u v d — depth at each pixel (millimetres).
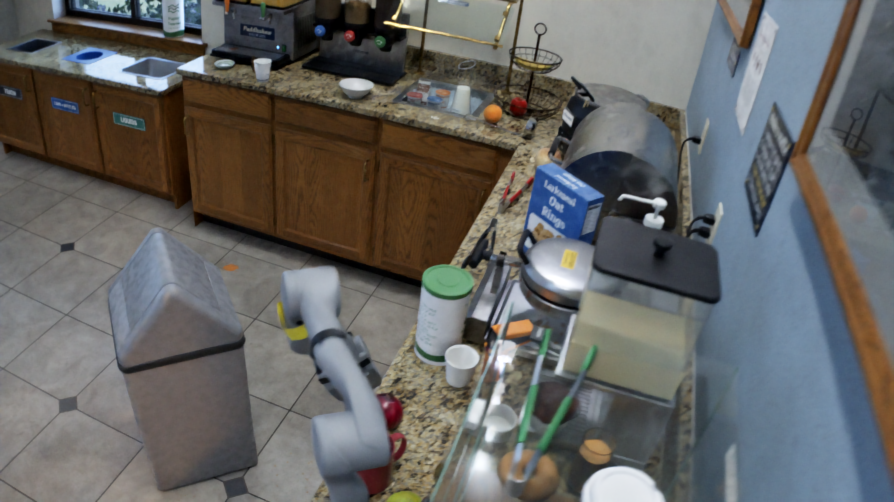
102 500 1922
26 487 1898
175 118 3205
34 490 1896
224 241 3256
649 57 2738
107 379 2369
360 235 2966
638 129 1860
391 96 2740
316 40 3118
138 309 1666
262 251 3224
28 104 3417
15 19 3809
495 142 2489
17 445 2028
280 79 2783
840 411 603
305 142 2802
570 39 2816
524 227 1772
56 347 2461
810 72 1007
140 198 3505
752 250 1139
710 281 1015
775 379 830
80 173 3664
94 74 3136
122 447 2117
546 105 2875
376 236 2939
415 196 2761
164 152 3226
